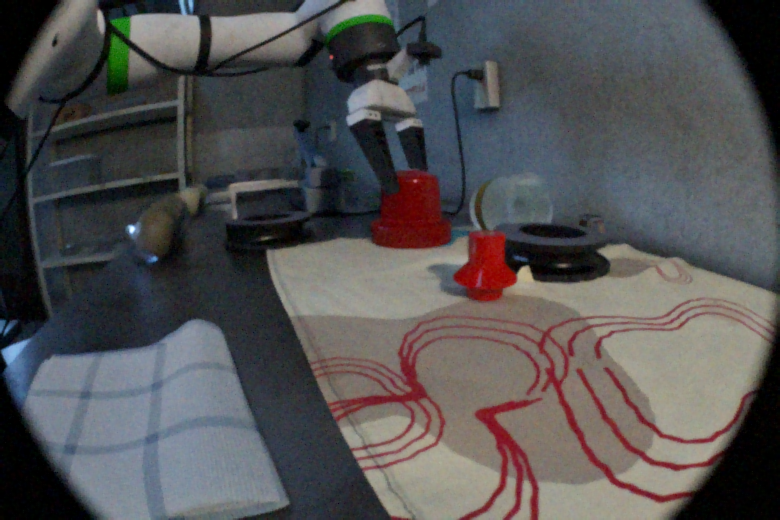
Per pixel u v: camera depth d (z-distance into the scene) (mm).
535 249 316
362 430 145
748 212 246
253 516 92
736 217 265
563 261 322
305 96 2430
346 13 440
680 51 289
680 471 80
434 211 473
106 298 291
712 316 197
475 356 204
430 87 900
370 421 151
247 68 2235
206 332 199
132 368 166
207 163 2273
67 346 187
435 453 128
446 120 856
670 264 319
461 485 109
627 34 361
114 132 1952
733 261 273
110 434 110
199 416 124
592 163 486
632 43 359
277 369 196
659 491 76
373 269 381
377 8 449
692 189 327
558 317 244
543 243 315
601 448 112
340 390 176
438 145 907
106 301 283
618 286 289
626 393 144
